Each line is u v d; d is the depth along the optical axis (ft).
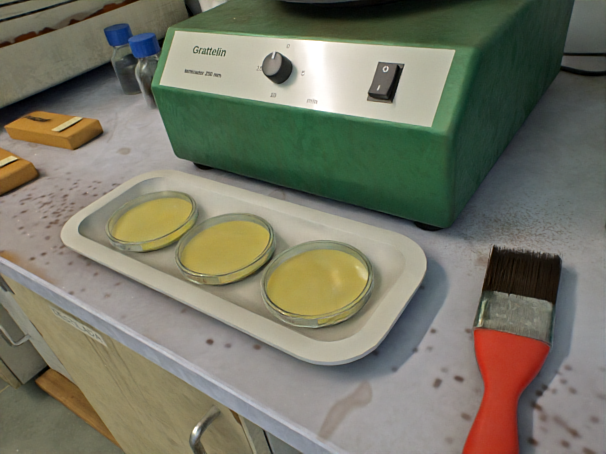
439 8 1.524
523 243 1.413
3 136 2.613
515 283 1.236
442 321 1.234
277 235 1.577
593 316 1.184
